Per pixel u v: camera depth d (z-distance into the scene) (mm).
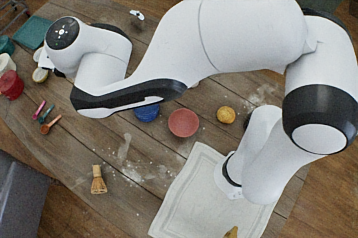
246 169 523
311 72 219
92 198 814
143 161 876
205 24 239
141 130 923
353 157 1769
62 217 1488
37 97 948
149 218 803
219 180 828
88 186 829
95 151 879
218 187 853
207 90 998
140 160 877
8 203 859
